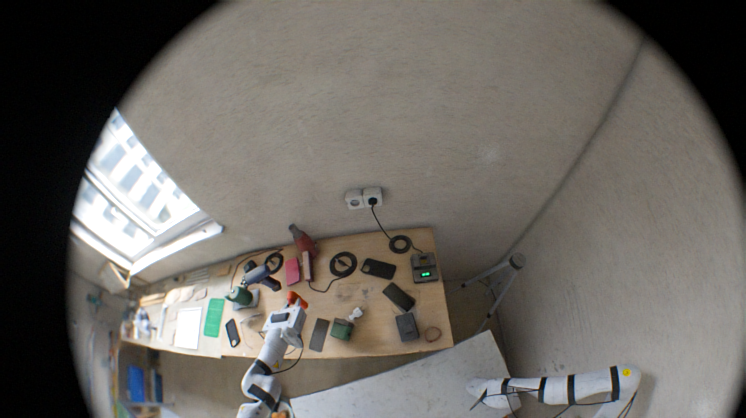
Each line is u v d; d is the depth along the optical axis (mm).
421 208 859
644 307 377
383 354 755
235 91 220
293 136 432
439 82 348
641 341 380
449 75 327
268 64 198
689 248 188
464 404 823
